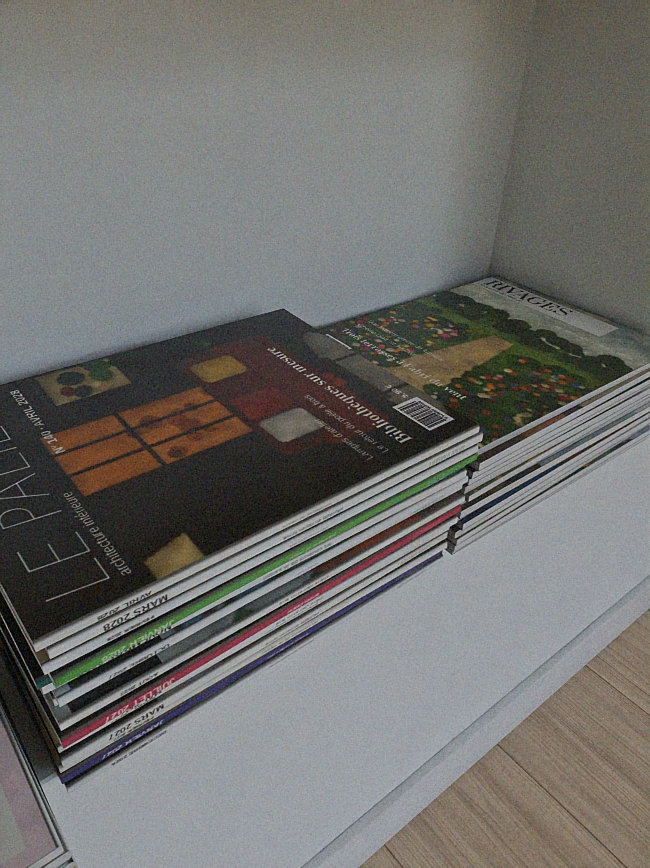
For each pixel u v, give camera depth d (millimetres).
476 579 594
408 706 629
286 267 571
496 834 750
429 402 445
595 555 780
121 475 368
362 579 438
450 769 764
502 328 624
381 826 701
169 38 427
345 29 503
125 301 491
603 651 965
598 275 653
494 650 709
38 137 406
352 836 666
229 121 478
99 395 434
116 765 388
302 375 469
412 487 406
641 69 562
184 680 367
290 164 526
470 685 712
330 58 506
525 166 676
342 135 545
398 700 607
